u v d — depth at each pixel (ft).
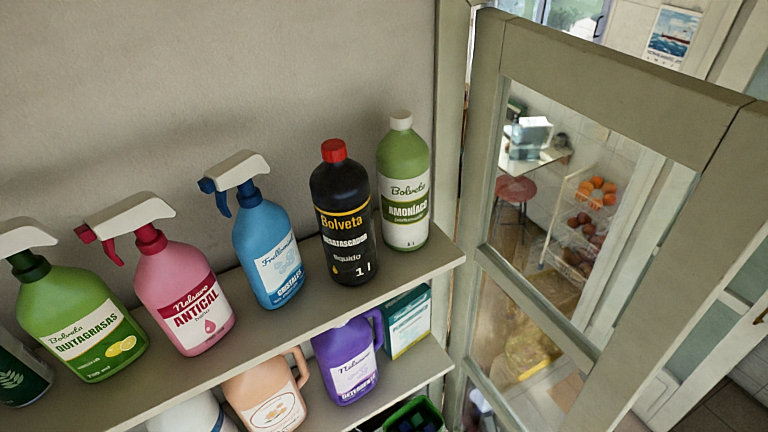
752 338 4.778
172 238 2.205
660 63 6.409
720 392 7.185
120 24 1.581
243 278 2.418
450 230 3.352
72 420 1.862
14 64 1.500
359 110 2.321
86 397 1.937
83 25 1.530
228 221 2.315
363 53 2.136
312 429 3.020
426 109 2.557
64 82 1.599
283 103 2.077
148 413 1.884
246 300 2.298
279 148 2.210
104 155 1.813
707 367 5.429
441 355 3.392
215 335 2.072
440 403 5.525
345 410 3.107
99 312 1.812
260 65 1.917
